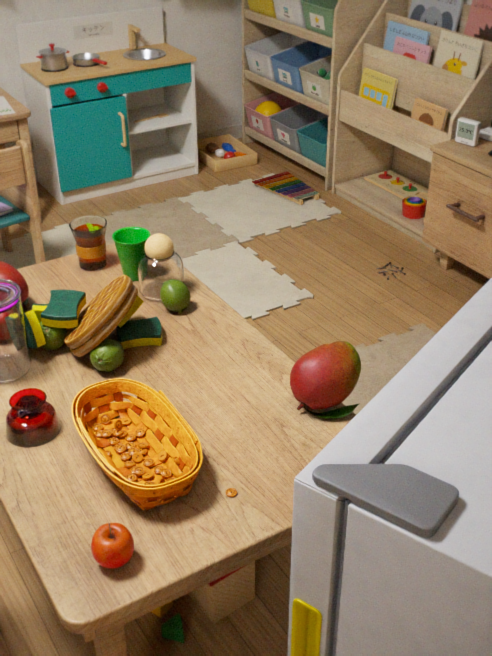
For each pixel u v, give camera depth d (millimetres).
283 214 3065
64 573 1152
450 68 2733
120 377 1543
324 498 646
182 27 3392
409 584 631
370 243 2879
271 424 1425
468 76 2673
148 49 3248
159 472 1313
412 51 2856
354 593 677
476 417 722
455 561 590
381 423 716
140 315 1728
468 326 847
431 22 2886
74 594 1122
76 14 3137
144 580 1141
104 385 1423
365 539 639
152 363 1581
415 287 2618
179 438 1327
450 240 2570
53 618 1565
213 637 1528
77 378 1541
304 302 2544
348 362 1413
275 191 3198
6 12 3000
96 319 1500
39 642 1521
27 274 1880
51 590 1127
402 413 727
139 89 3106
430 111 2729
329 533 662
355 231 2960
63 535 1212
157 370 1561
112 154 3155
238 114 3733
